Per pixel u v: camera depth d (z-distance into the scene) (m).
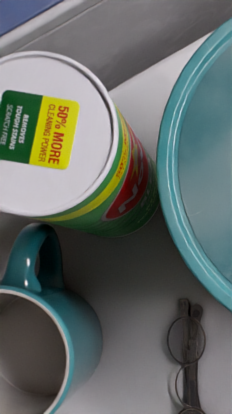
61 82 0.253
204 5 0.566
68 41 0.485
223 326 0.421
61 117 0.252
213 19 0.610
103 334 0.421
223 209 0.267
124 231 0.399
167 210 0.266
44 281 0.400
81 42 0.499
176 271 0.424
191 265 0.264
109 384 0.418
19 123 0.251
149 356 0.420
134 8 0.496
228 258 0.266
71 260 0.424
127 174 0.288
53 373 0.412
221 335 0.421
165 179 0.266
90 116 0.252
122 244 0.425
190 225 0.267
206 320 0.422
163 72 0.433
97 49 0.527
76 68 0.253
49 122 0.252
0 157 0.251
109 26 0.500
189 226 0.267
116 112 0.255
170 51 0.625
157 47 0.596
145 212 0.389
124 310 0.422
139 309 0.422
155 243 0.425
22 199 0.250
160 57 0.625
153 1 0.503
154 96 0.432
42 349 0.413
